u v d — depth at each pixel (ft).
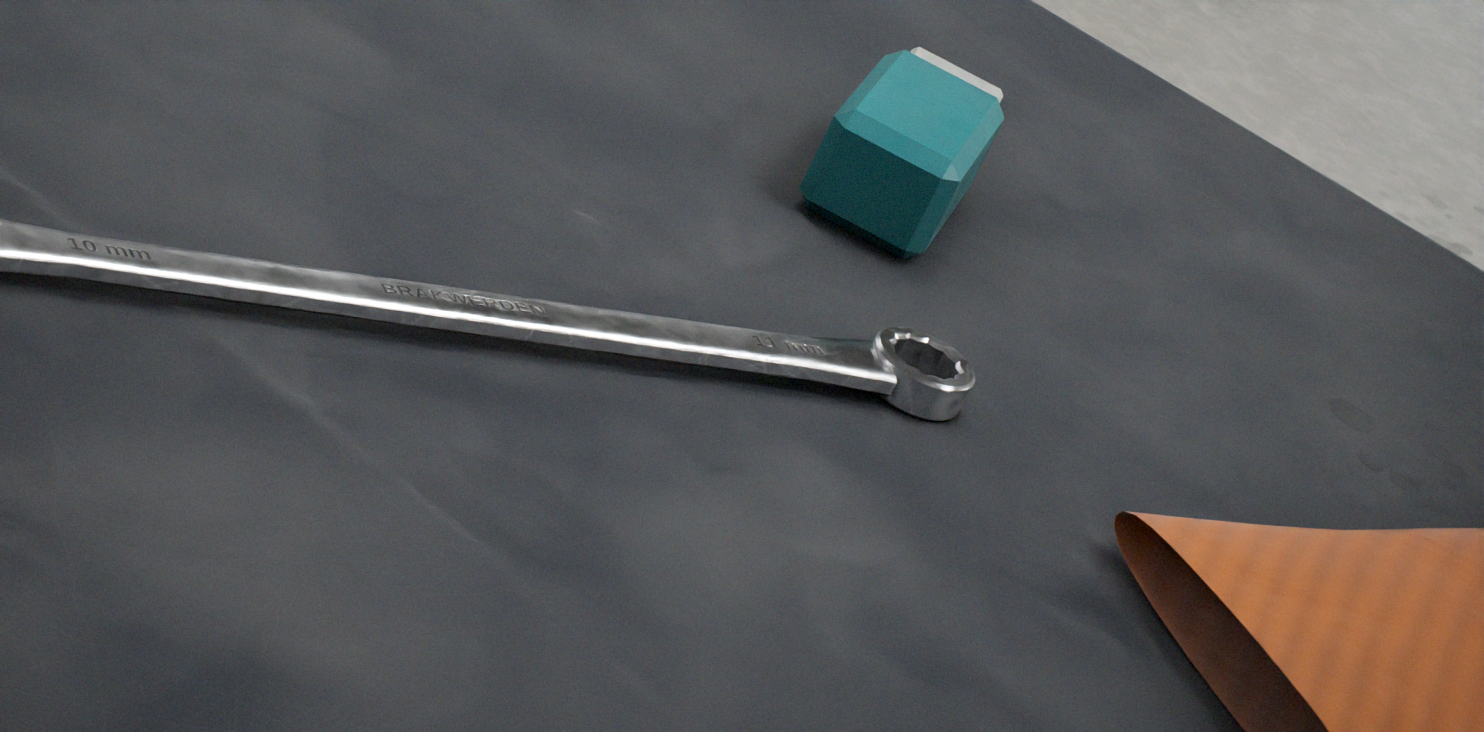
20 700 1.614
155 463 1.819
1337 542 2.144
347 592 1.789
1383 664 2.025
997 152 2.559
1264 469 2.298
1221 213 2.624
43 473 1.773
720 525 1.982
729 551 1.963
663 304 2.174
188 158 2.099
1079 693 1.976
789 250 2.301
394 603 1.797
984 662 1.966
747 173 2.372
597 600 1.871
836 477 2.077
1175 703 2.007
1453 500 2.367
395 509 1.870
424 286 2.037
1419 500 2.347
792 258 2.293
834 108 2.514
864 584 1.988
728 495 2.013
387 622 1.780
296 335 1.979
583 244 2.200
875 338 2.189
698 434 2.058
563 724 1.764
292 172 2.134
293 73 2.242
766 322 2.206
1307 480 2.308
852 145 2.329
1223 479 2.264
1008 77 2.684
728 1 2.601
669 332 2.103
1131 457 2.241
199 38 2.233
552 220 2.210
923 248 2.345
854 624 1.948
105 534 1.750
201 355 1.923
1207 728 1.997
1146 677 2.019
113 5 2.226
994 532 2.093
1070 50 2.779
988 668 1.962
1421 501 2.347
